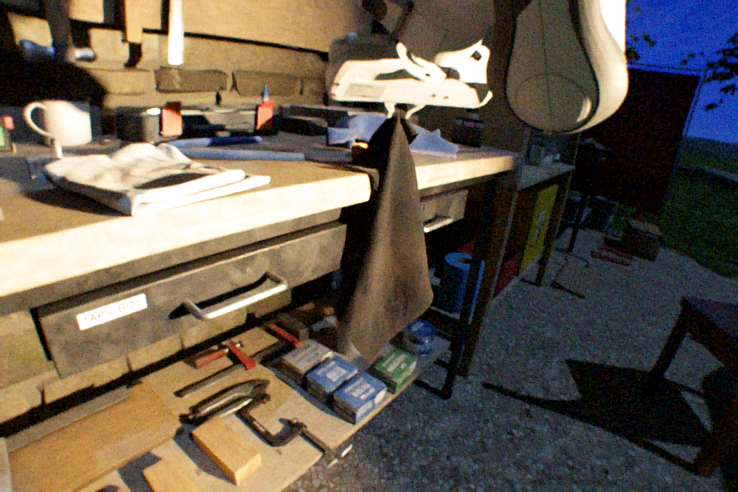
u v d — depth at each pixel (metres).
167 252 0.321
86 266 0.238
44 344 0.264
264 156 0.485
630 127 3.343
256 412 0.848
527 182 1.169
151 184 0.308
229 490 0.642
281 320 1.157
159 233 0.280
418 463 1.014
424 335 1.104
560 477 0.966
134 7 0.556
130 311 0.290
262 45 0.975
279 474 0.697
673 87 2.990
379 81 0.396
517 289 2.153
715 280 2.620
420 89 0.415
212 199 0.313
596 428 1.151
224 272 0.362
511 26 0.200
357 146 0.613
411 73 0.376
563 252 2.837
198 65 0.861
